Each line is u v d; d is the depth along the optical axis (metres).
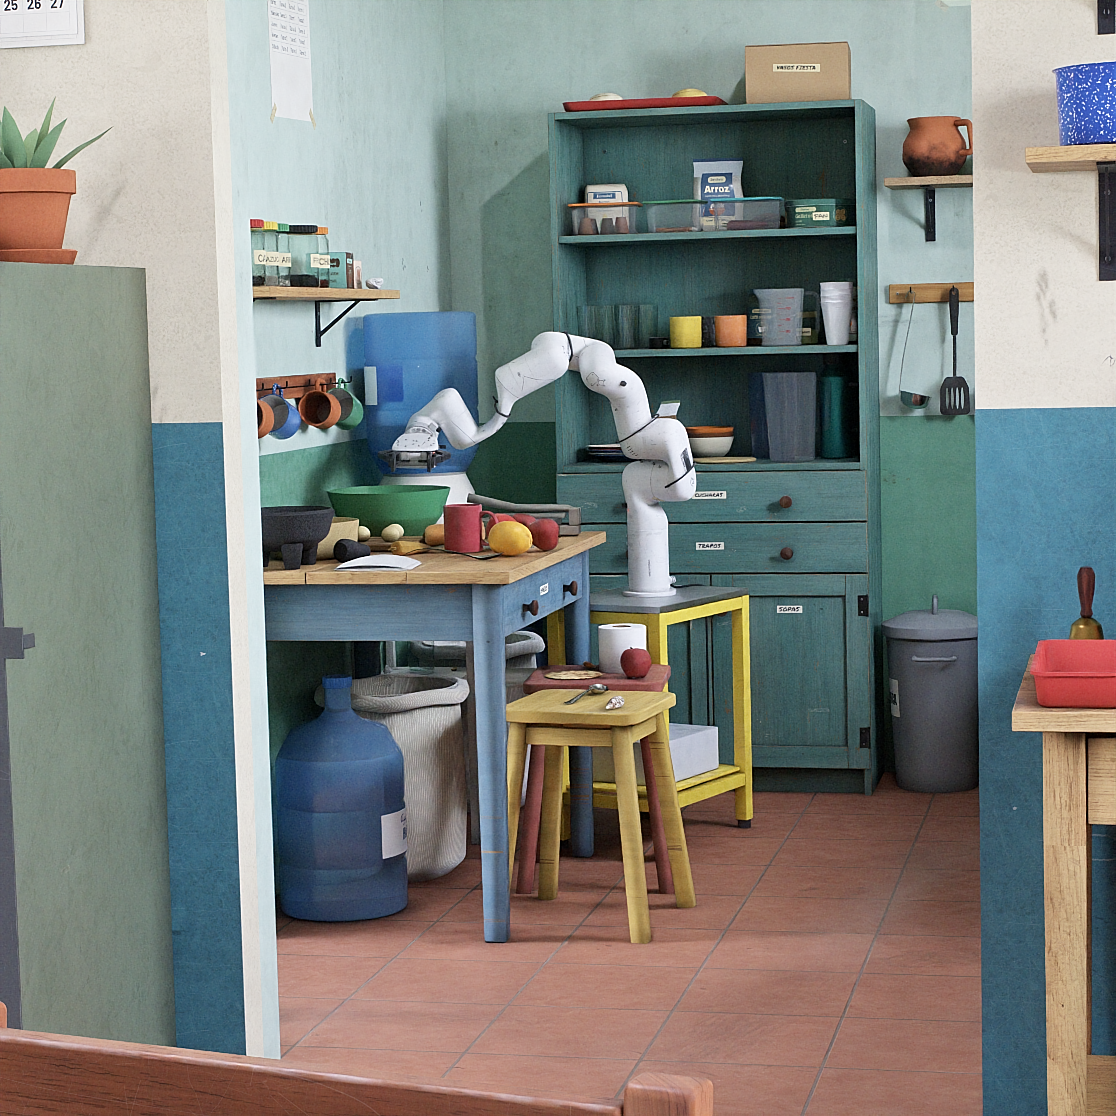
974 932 4.955
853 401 6.540
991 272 3.457
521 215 6.810
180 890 3.807
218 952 3.803
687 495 5.813
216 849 3.788
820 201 6.321
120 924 3.620
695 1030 4.319
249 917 3.826
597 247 6.764
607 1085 4.020
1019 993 3.540
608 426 6.803
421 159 6.588
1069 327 3.441
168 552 3.760
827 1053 4.164
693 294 6.718
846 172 6.599
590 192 6.659
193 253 3.709
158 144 3.706
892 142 6.573
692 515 6.415
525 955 4.864
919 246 6.583
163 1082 1.194
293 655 5.561
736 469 6.398
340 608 5.001
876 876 5.473
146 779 3.717
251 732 3.838
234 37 3.780
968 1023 4.319
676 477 5.778
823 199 6.321
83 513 3.499
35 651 3.344
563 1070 4.106
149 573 3.732
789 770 6.471
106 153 3.725
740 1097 3.940
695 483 5.836
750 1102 3.913
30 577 3.330
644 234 6.402
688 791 5.795
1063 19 3.405
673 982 4.637
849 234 6.346
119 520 3.623
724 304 6.702
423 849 5.493
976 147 3.446
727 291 6.697
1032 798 3.510
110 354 3.594
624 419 5.764
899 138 6.568
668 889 5.354
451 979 4.698
